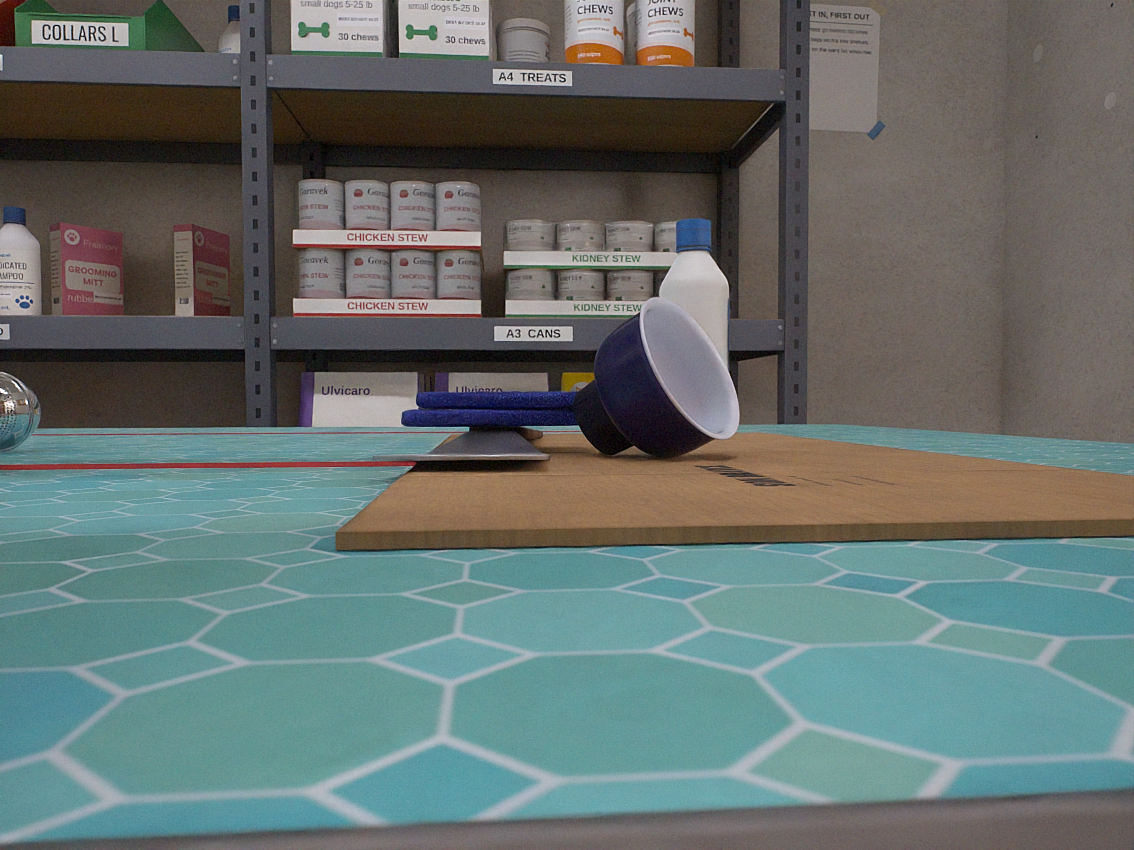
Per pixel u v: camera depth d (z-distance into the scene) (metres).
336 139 1.745
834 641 0.117
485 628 0.124
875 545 0.194
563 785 0.073
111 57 1.324
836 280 1.909
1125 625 0.125
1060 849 0.072
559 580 0.157
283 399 1.820
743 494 0.260
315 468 0.421
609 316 1.421
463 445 0.437
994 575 0.160
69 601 0.141
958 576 0.160
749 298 1.894
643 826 0.069
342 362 1.828
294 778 0.075
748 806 0.069
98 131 1.689
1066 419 1.726
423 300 1.393
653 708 0.092
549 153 1.820
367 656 0.110
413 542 0.188
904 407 1.932
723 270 1.835
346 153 1.786
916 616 0.130
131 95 1.491
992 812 0.072
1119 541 0.198
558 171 1.850
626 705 0.092
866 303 1.916
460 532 0.189
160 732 0.085
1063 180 1.732
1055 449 0.566
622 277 1.428
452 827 0.068
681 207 1.875
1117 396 1.583
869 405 1.925
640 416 0.395
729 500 0.244
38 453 0.551
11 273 1.467
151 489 0.322
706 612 0.133
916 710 0.091
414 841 0.067
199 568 0.169
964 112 1.919
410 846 0.067
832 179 1.900
